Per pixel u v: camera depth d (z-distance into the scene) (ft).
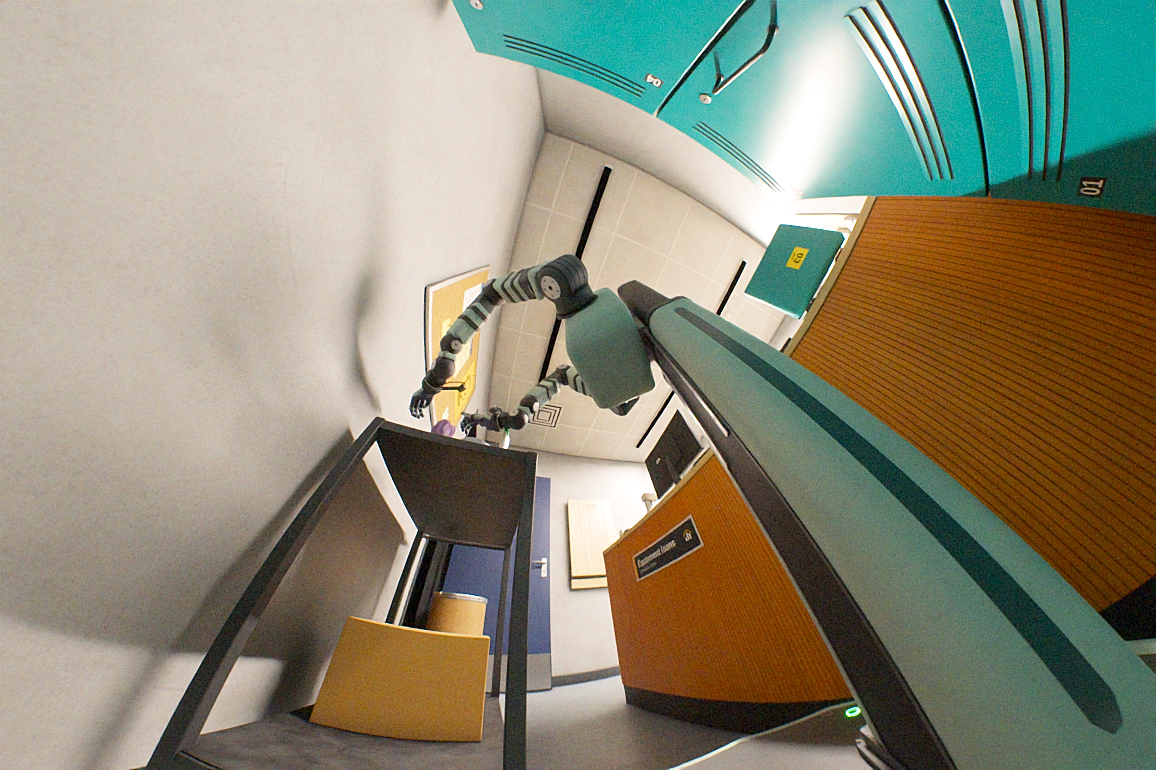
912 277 0.961
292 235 0.630
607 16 0.597
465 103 1.449
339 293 1.047
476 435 7.191
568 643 4.342
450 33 0.826
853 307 1.420
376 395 1.674
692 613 2.029
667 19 0.540
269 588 0.418
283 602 0.570
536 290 1.767
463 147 1.794
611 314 1.486
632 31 0.656
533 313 7.054
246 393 0.547
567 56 0.922
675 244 6.396
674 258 6.624
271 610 0.481
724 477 2.430
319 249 0.810
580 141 4.629
